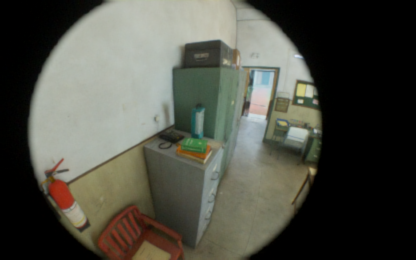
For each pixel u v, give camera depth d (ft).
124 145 3.395
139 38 3.012
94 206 2.951
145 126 3.881
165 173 3.766
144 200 4.610
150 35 3.255
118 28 2.515
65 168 2.281
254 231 4.999
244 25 9.524
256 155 10.291
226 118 5.251
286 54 8.584
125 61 2.878
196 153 3.094
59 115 2.046
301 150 9.706
